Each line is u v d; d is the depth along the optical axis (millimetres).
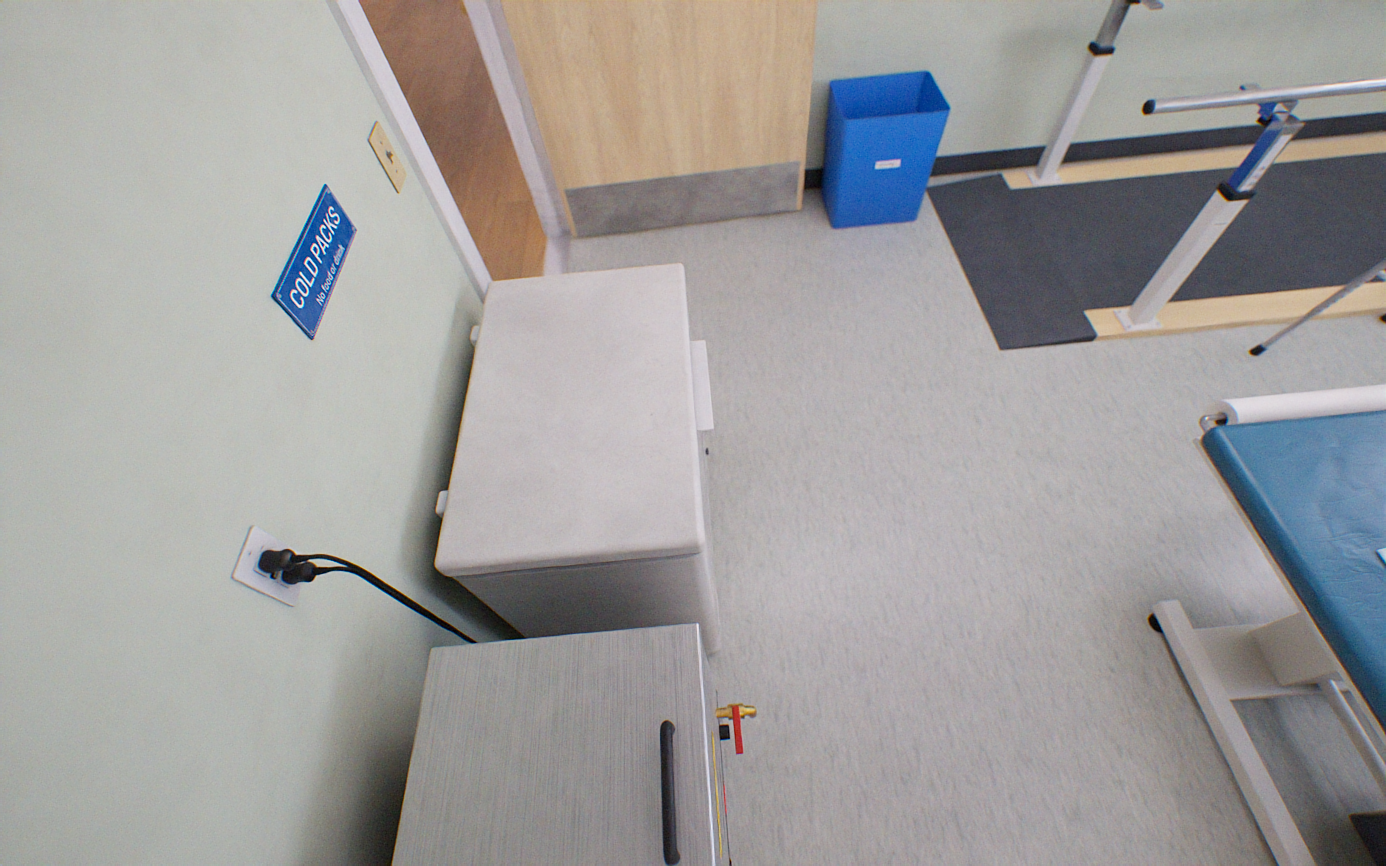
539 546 1046
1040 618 1736
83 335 564
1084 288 2397
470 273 1511
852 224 2732
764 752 1587
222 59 769
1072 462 2011
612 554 1044
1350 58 2606
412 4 4480
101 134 600
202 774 643
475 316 1542
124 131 625
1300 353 2204
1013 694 1629
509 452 1160
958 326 2378
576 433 1175
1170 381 2170
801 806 1515
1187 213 2608
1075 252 2515
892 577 1829
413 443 1162
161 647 611
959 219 2722
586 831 736
